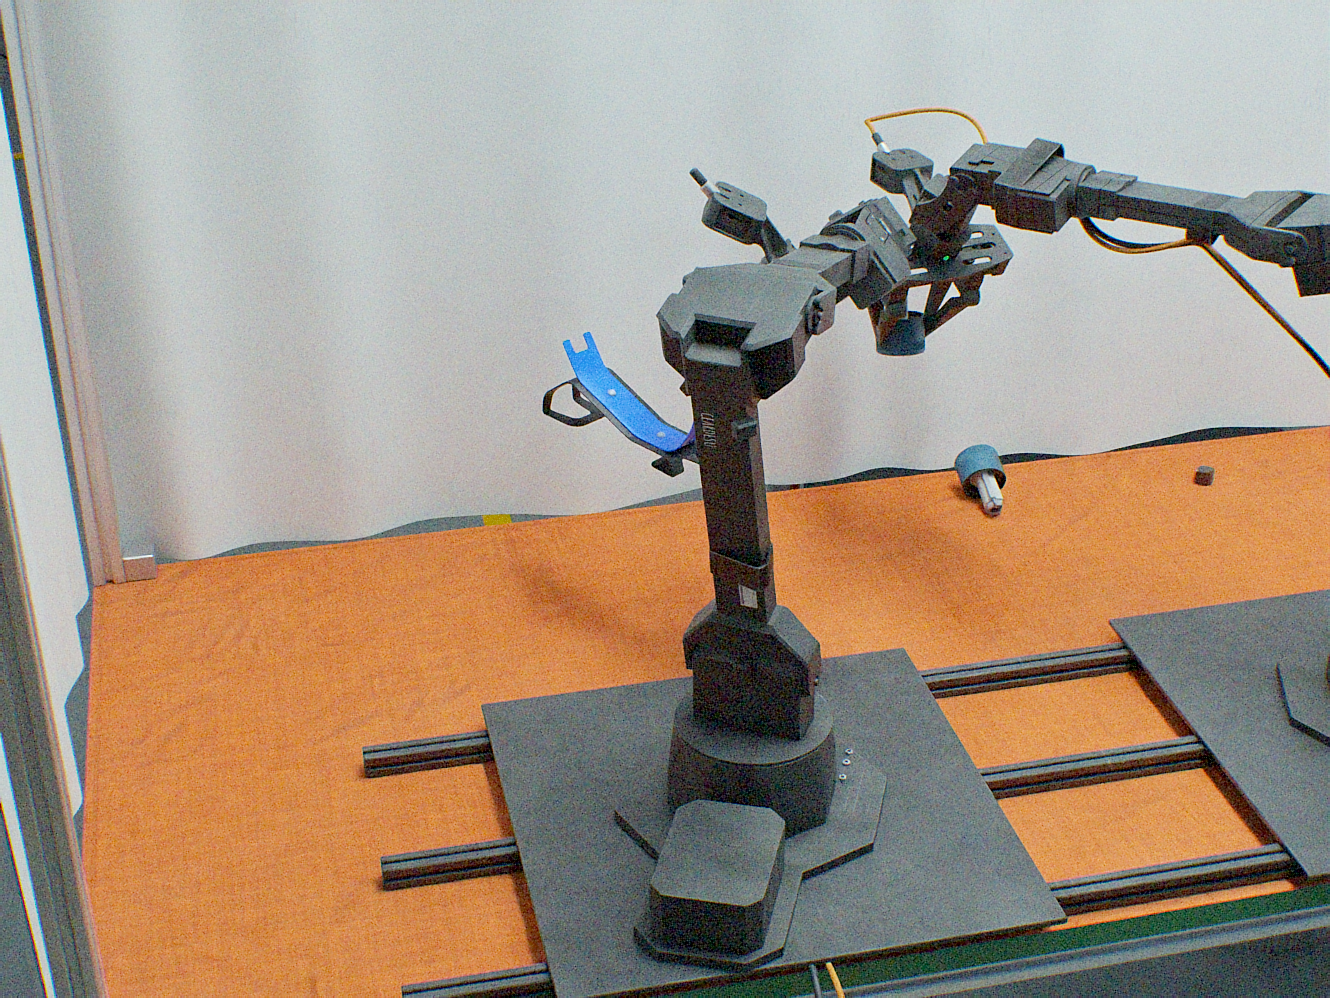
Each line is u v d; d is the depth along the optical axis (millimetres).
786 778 1533
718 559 1471
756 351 1355
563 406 2033
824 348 2078
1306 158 2101
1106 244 1707
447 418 2036
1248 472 2154
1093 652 1817
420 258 1949
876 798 1603
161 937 1520
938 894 1513
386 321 1968
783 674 1527
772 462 2131
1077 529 2051
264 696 1804
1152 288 2130
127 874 1586
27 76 1742
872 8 1931
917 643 1867
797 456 2129
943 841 1569
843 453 2143
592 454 2062
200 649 1873
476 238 1948
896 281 1573
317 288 1920
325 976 1480
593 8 1857
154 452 1963
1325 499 2099
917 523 2066
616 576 1981
